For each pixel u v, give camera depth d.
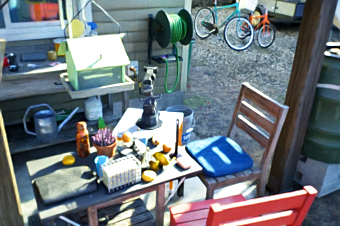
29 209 2.365
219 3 11.377
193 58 5.877
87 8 3.023
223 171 2.064
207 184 2.028
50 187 1.645
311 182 2.646
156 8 3.374
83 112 3.321
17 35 2.818
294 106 2.296
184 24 3.214
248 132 2.315
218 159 2.168
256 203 1.243
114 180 1.684
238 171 2.112
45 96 3.182
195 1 10.897
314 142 2.463
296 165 2.547
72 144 3.163
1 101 3.014
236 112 2.420
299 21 7.631
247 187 2.682
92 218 1.704
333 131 2.362
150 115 2.471
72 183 1.676
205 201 1.871
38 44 2.893
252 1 6.213
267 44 7.026
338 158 2.466
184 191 2.608
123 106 2.994
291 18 7.550
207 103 4.150
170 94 3.902
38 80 2.500
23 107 3.115
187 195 2.567
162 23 3.191
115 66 1.202
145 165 1.924
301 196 1.306
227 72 5.260
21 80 2.440
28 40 2.908
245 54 6.262
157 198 1.898
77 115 3.257
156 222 1.987
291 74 2.267
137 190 1.737
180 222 1.720
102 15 3.124
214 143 2.347
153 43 3.506
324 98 2.308
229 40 7.196
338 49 2.570
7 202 1.490
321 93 2.319
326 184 2.583
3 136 1.360
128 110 2.717
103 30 3.185
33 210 2.358
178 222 1.718
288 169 2.515
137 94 3.668
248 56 6.119
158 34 3.259
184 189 2.630
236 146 2.321
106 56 1.201
